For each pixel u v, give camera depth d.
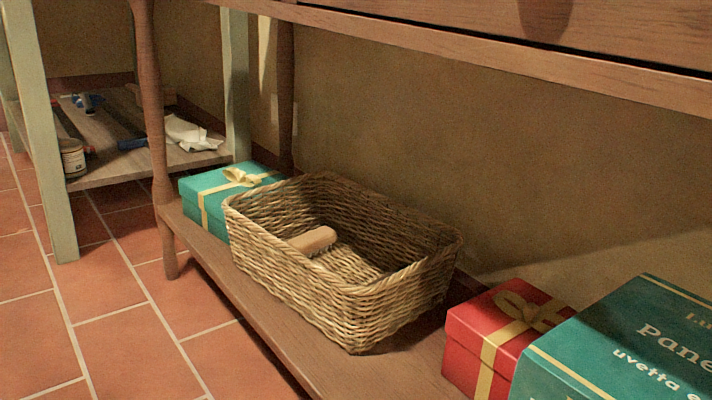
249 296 0.791
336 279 0.635
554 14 0.276
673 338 0.428
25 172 1.649
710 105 0.228
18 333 0.965
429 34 0.354
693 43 0.226
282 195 0.966
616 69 0.258
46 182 1.098
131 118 1.600
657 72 0.243
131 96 1.839
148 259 1.219
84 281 1.126
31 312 1.022
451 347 0.631
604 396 0.366
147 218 1.406
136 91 1.702
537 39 0.287
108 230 1.339
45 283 1.112
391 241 0.864
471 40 0.327
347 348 0.679
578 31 0.267
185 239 0.944
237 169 1.007
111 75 2.157
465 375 0.621
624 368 0.393
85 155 1.254
